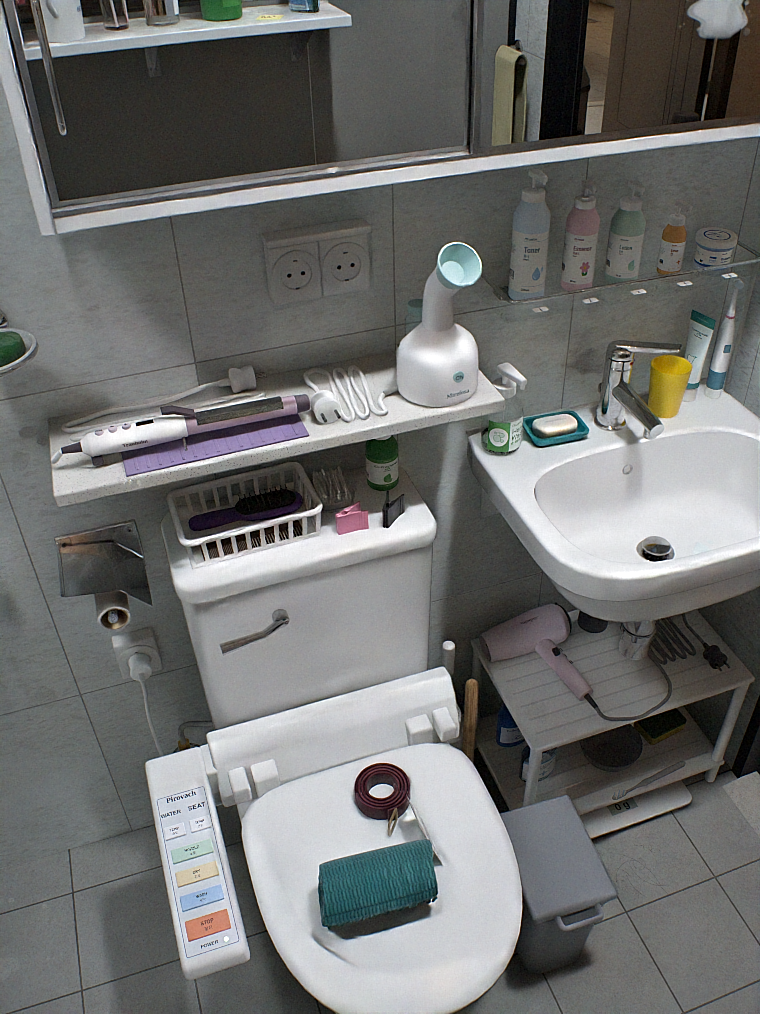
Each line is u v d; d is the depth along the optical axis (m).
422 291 1.314
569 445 1.462
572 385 1.518
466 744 1.678
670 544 1.455
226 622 1.301
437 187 1.225
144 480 1.123
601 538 1.487
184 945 1.194
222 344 1.258
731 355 1.601
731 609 1.790
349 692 1.493
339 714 1.439
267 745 1.408
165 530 1.338
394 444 1.356
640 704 1.642
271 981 1.591
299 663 1.408
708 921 1.655
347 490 1.362
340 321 1.299
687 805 1.851
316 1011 1.548
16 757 1.601
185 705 1.666
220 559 1.273
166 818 1.325
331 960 1.169
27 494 1.294
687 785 1.889
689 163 1.334
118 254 1.134
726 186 1.381
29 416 1.224
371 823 1.324
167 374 1.257
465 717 1.634
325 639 1.394
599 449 1.453
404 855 1.194
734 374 1.617
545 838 1.510
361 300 1.290
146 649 1.507
